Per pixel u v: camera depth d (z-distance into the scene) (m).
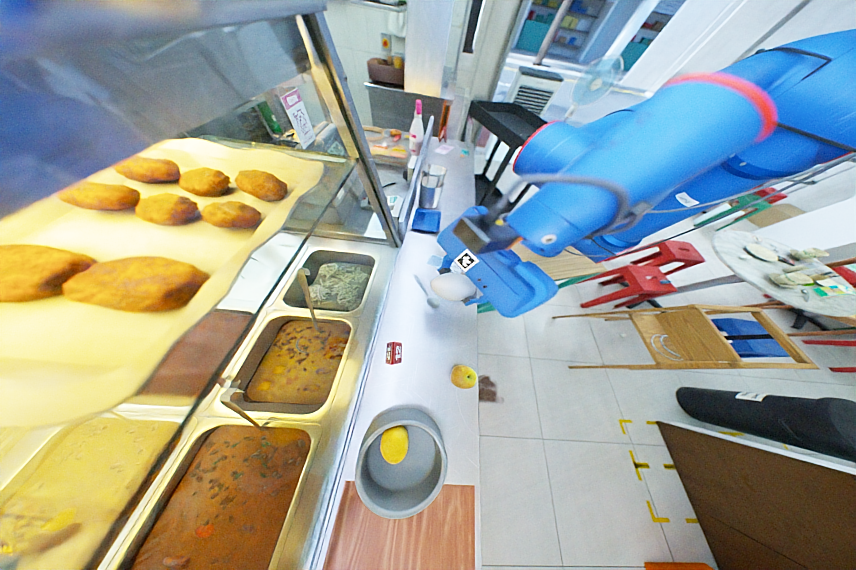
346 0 0.109
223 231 0.240
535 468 1.047
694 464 1.054
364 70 2.240
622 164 0.132
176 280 0.179
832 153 0.261
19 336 0.159
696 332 0.835
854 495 0.690
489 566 0.850
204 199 0.265
